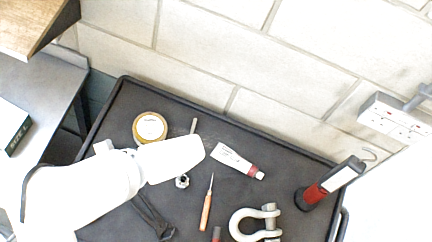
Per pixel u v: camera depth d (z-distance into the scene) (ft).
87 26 3.691
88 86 4.724
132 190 1.999
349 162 2.961
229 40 3.183
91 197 1.720
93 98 4.951
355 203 7.459
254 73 3.427
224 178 3.815
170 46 3.518
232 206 3.733
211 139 3.930
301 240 3.714
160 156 2.047
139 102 3.952
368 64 2.843
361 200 7.498
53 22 3.021
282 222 3.749
